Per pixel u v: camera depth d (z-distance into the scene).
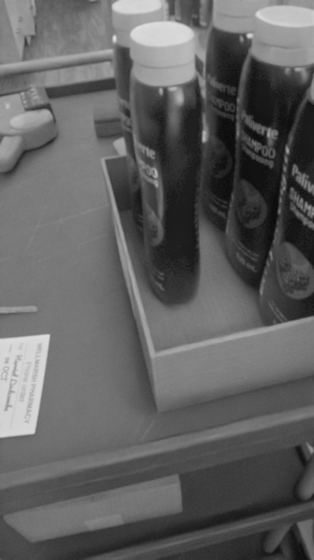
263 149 0.329
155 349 0.389
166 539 0.526
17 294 0.459
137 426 0.340
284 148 0.318
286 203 0.297
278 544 0.816
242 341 0.298
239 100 0.341
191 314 0.417
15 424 0.346
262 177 0.347
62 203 0.582
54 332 0.417
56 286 0.464
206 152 0.469
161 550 0.526
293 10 0.296
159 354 0.288
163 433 0.334
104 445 0.330
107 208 0.566
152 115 0.284
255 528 0.551
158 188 0.326
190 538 0.525
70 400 0.361
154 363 0.293
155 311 0.423
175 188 0.323
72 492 0.320
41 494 0.311
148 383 0.368
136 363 0.384
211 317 0.412
